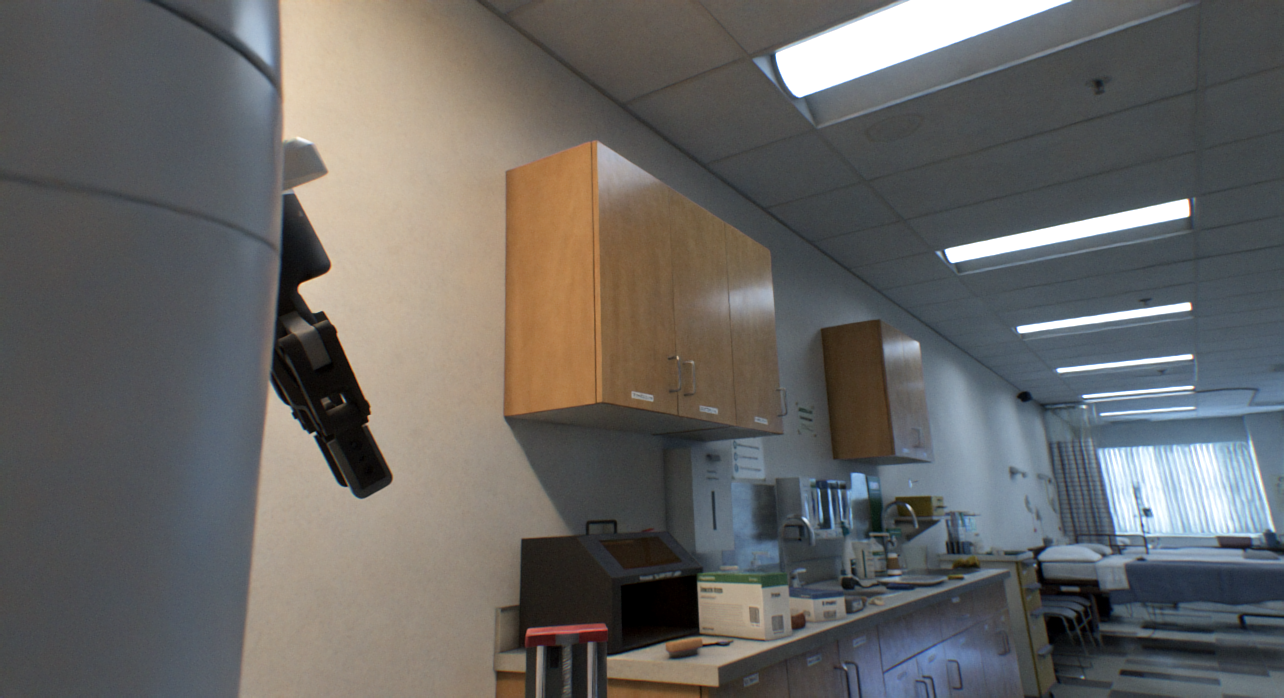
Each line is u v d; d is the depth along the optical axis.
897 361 4.347
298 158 0.400
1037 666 4.991
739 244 2.822
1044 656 5.057
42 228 0.108
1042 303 5.937
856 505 4.373
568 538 1.966
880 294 5.496
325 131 1.806
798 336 4.065
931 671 2.994
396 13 2.051
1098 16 2.623
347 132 1.856
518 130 2.384
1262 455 12.910
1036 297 5.765
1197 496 13.521
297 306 0.429
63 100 0.111
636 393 2.097
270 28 0.148
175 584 0.122
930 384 6.276
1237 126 3.341
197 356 0.125
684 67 2.683
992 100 3.005
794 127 3.119
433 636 1.834
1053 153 3.473
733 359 2.630
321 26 1.851
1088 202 4.042
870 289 5.310
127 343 0.115
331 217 1.779
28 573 0.105
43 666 0.106
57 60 0.111
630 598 2.302
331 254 1.762
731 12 2.415
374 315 1.830
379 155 1.922
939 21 2.559
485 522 2.016
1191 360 8.566
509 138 2.342
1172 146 3.480
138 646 0.116
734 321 2.684
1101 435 14.378
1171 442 13.746
